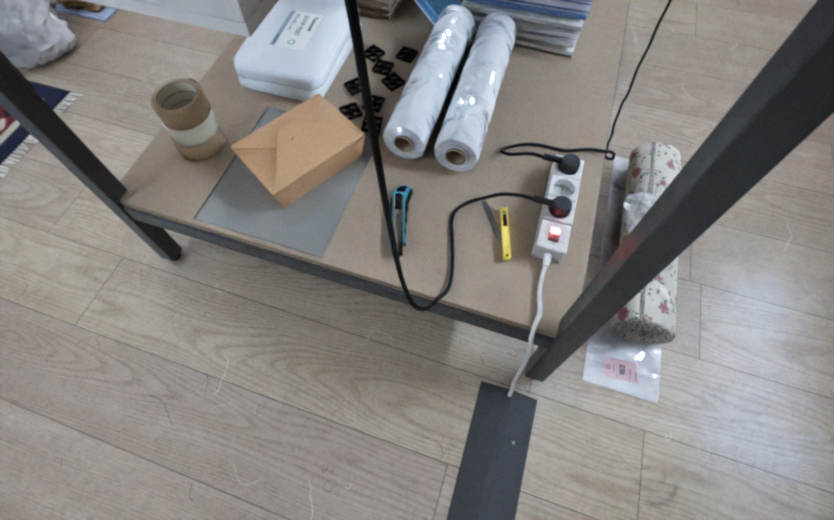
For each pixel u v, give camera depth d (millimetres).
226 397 960
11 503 871
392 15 1158
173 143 966
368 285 819
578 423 920
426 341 1010
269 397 958
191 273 1105
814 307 1031
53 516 859
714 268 1083
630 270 504
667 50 1465
